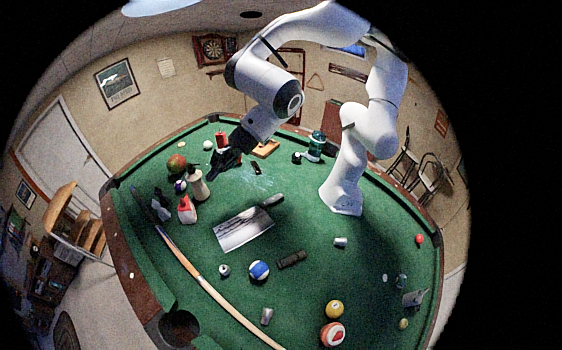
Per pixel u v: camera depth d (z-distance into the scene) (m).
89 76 0.469
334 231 0.434
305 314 0.315
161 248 0.492
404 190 0.415
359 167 0.313
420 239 0.258
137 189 0.720
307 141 0.692
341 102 1.286
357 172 0.329
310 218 0.477
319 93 1.511
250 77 0.180
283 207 0.518
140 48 0.660
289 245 0.437
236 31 1.092
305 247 0.424
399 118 0.694
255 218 0.499
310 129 2.188
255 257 0.434
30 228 0.553
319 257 0.398
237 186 0.607
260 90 0.191
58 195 0.685
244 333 0.314
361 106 0.211
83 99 0.638
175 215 0.568
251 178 0.623
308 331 0.285
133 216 0.606
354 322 0.256
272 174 0.622
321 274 0.368
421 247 0.267
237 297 0.375
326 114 1.526
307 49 0.932
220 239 0.480
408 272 0.254
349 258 0.372
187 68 1.379
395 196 0.431
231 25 0.808
